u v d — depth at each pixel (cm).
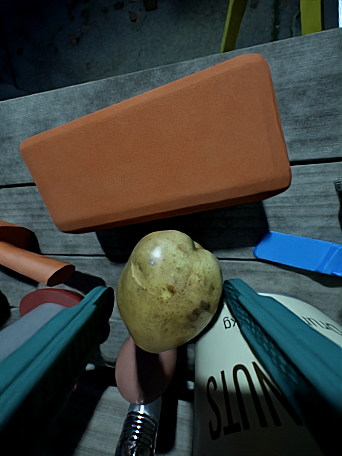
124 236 14.4
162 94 6.9
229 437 5.7
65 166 8.5
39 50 90.5
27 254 12.1
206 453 6.0
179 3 74.1
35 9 86.0
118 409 16.8
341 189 10.3
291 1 67.0
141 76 11.2
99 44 84.2
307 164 11.4
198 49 76.7
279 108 10.2
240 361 7.9
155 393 10.6
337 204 10.8
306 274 12.2
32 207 15.6
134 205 8.3
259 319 5.6
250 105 6.4
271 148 6.6
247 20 71.0
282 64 9.6
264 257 11.9
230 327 10.1
